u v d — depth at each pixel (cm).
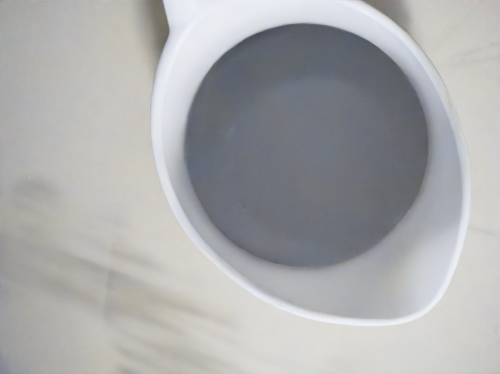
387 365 28.7
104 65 30.0
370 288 19.7
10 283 29.9
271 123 28.6
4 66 30.3
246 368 29.1
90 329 29.6
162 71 20.4
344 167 28.3
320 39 27.8
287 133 28.5
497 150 28.7
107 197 29.8
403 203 27.8
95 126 29.9
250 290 19.6
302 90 28.5
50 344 29.7
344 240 28.1
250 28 21.7
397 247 20.3
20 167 30.1
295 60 28.3
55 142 30.0
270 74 28.4
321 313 19.0
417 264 19.7
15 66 30.2
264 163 28.5
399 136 28.1
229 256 20.4
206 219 21.8
